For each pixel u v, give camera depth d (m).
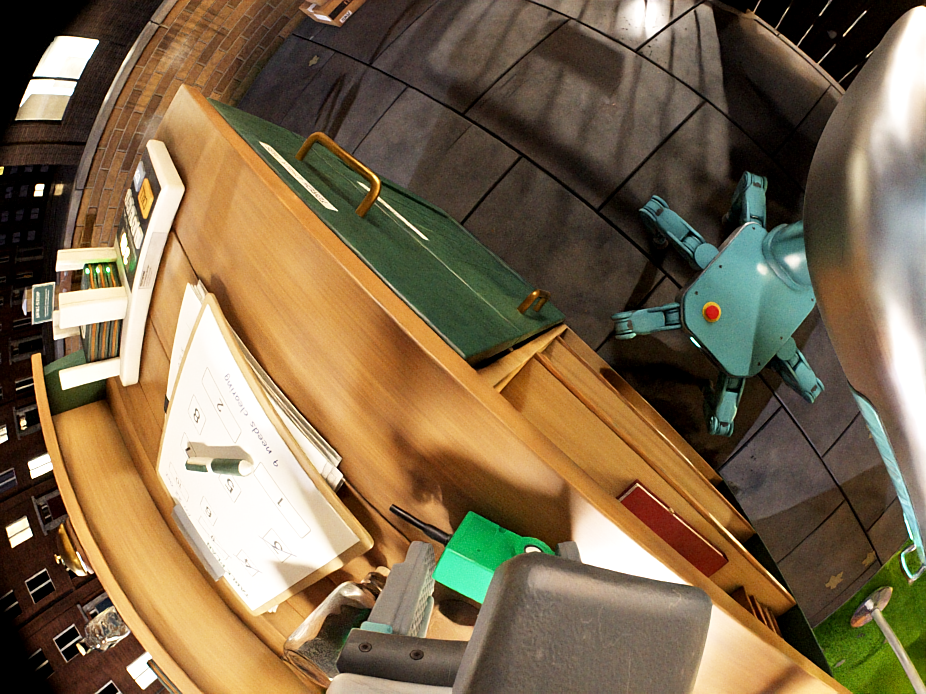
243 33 0.828
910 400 0.102
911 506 0.134
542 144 1.014
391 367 0.191
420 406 0.191
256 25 0.846
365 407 0.199
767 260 0.709
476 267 0.586
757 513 1.086
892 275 0.093
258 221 0.194
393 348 0.188
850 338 0.132
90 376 0.197
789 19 0.567
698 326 0.781
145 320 0.246
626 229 1.018
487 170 1.063
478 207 1.092
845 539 1.016
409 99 1.057
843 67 0.566
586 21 0.875
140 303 0.227
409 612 0.119
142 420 0.293
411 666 0.081
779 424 1.020
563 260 1.074
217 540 0.260
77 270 0.798
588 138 0.983
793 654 0.189
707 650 0.188
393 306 0.196
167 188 0.183
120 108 0.516
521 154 1.037
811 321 0.939
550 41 0.921
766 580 0.455
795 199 0.874
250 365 0.207
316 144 0.454
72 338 0.934
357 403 0.200
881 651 1.022
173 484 0.267
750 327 0.754
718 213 0.948
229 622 0.315
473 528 0.182
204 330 0.204
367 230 0.278
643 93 0.911
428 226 0.585
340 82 1.087
